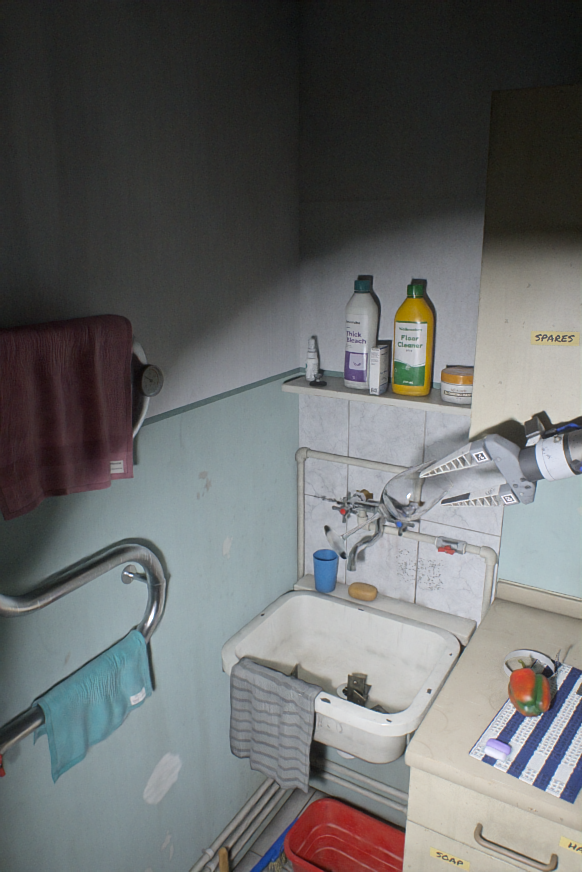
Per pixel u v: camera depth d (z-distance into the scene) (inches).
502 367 43.42
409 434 64.20
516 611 61.20
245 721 59.48
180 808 61.85
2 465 35.49
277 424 66.95
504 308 42.38
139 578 50.11
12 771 43.64
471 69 53.20
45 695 41.82
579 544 58.59
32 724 40.14
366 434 66.68
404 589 68.99
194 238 51.95
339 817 70.67
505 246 41.36
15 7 35.77
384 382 60.07
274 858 71.64
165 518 53.92
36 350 36.29
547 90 37.82
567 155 38.19
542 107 38.20
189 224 51.19
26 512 37.05
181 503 55.44
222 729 66.38
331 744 57.18
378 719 52.05
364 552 70.42
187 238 51.24
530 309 41.56
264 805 74.61
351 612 67.99
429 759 44.03
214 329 55.88
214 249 54.29
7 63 35.97
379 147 58.88
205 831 66.40
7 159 36.99
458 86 54.08
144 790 56.61
